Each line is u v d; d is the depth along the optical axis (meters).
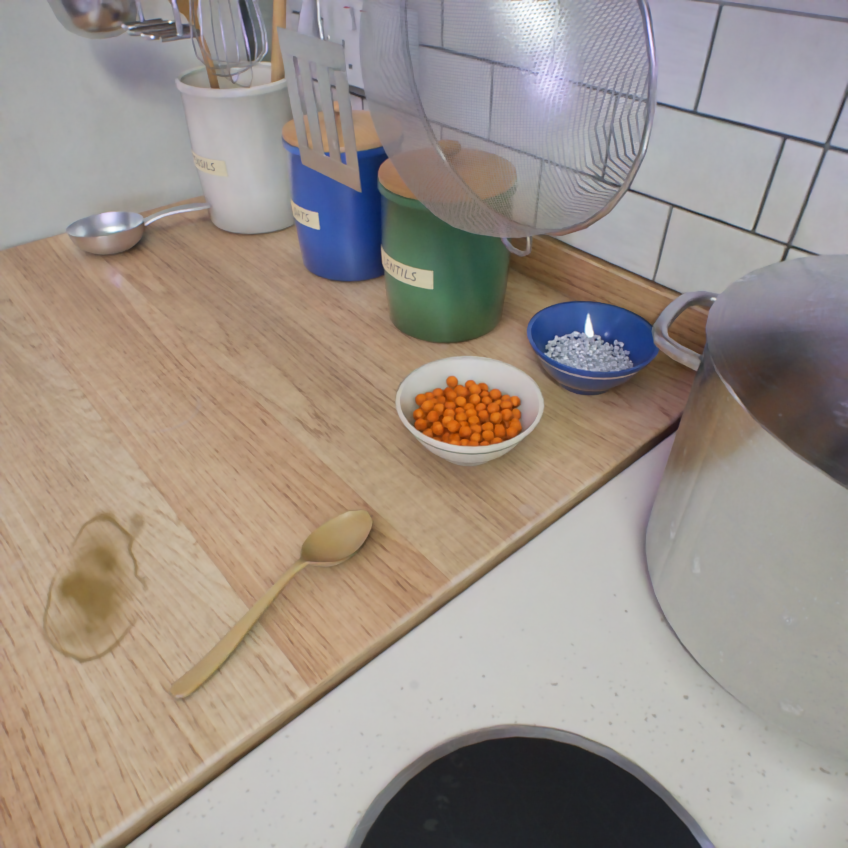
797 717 0.338
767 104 0.482
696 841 0.316
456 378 0.534
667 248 0.596
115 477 0.500
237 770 0.348
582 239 0.664
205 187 0.796
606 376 0.528
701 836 0.321
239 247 0.792
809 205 0.490
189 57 0.836
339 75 0.405
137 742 0.351
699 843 0.317
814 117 0.463
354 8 0.735
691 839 0.317
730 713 0.372
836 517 0.269
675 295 0.608
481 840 0.316
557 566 0.448
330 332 0.652
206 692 0.372
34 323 0.663
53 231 0.832
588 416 0.555
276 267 0.754
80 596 0.419
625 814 0.325
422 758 0.349
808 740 0.343
